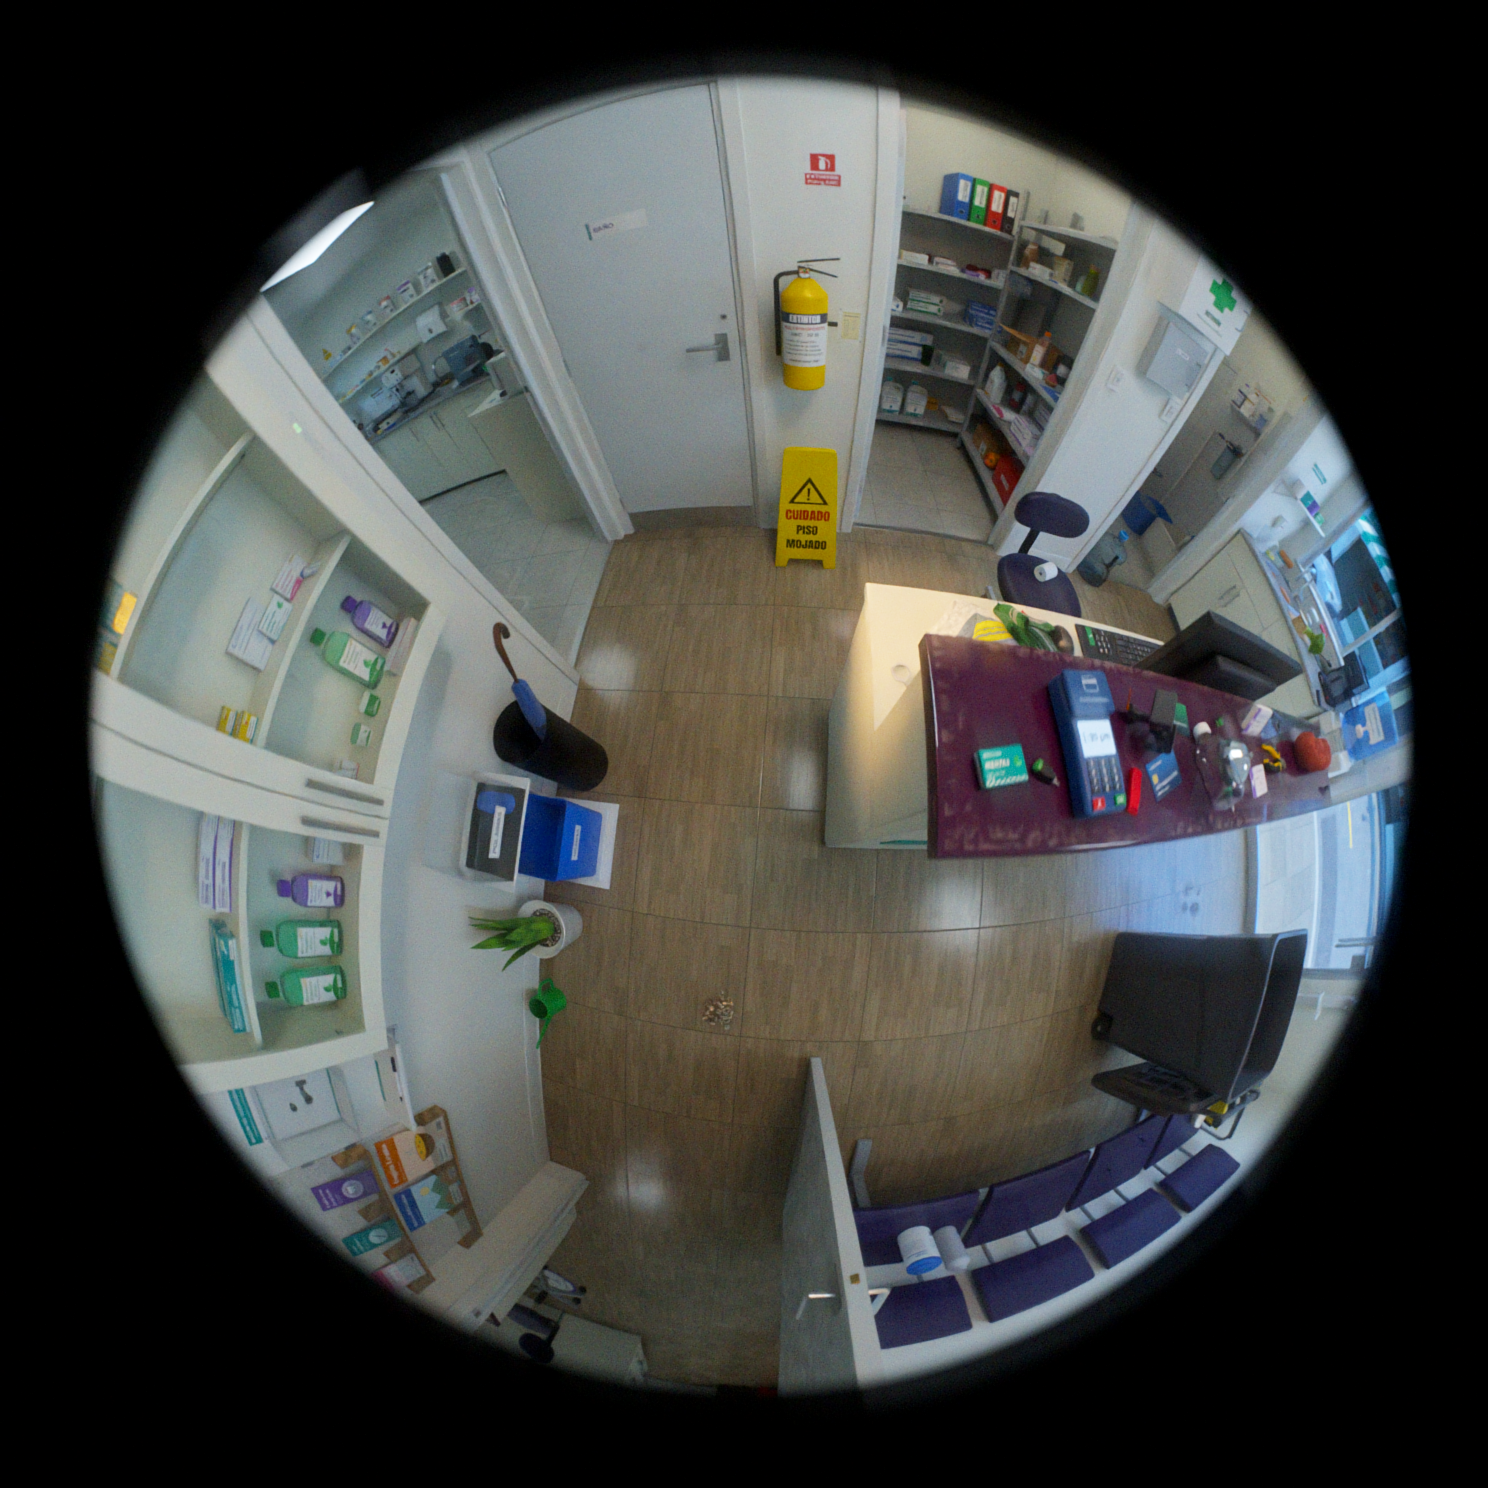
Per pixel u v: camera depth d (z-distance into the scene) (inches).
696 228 18.67
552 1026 47.53
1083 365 25.68
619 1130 40.98
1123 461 36.15
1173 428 24.18
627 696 63.71
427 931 30.16
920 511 73.10
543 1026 44.49
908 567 68.22
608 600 70.38
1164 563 61.40
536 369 35.55
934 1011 45.22
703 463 58.44
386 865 26.04
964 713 15.16
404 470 79.68
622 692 64.01
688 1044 46.40
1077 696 13.28
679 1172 37.80
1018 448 53.06
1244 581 33.46
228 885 7.65
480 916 39.66
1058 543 60.41
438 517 90.91
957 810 14.00
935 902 50.51
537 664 52.93
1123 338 16.66
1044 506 37.60
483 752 42.18
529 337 29.93
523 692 36.77
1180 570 51.61
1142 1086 21.47
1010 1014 43.18
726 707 61.83
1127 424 29.43
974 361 64.16
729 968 49.95
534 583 74.15
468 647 37.91
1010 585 44.59
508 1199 23.67
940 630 29.25
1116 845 12.69
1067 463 42.33
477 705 40.60
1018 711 14.99
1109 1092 25.25
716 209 16.05
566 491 71.31
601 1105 42.71
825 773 57.61
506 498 87.39
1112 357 20.55
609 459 56.77
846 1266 8.64
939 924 49.43
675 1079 44.44
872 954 49.08
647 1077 44.61
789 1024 46.70
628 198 13.05
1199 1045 16.17
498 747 43.14
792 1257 18.34
